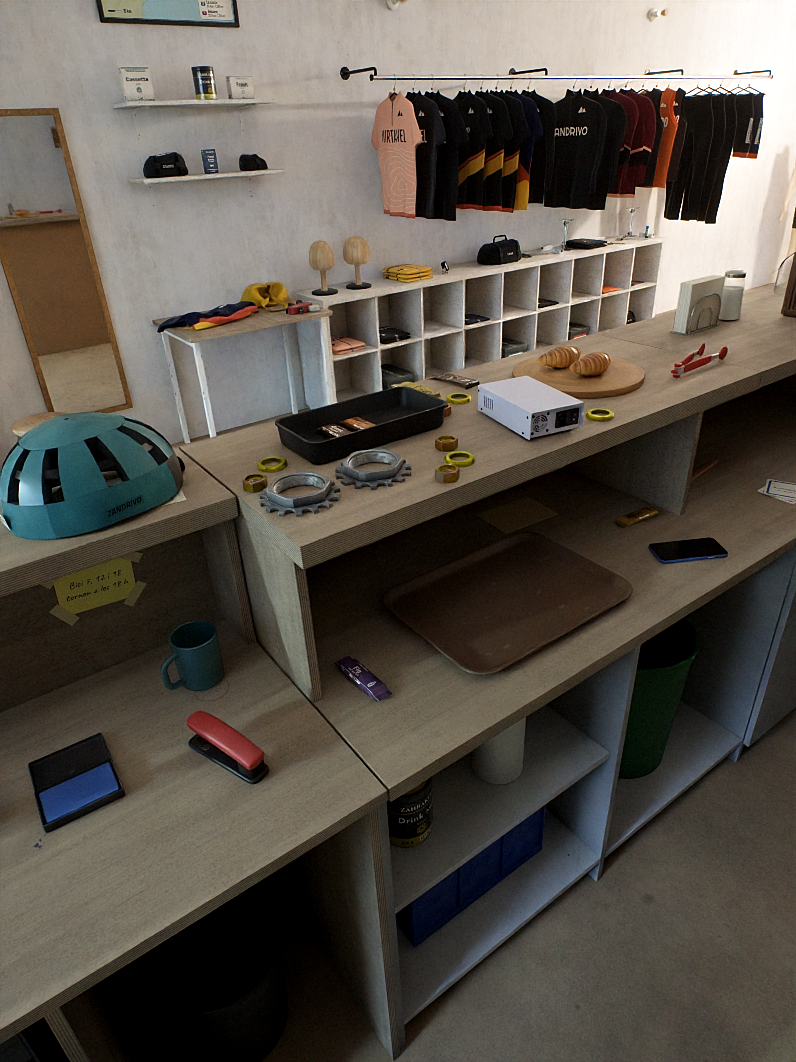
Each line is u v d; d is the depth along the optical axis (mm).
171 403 4336
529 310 5369
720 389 1461
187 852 916
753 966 1558
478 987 1546
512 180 4597
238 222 4146
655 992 1521
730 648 1931
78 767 1047
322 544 987
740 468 1842
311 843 933
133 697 1179
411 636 1288
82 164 3571
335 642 1283
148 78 3445
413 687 1170
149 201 3820
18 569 957
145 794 1001
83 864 908
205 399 3849
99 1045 1039
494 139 4411
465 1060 1426
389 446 1260
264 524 1055
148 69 3431
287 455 1245
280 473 1179
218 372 4437
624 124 4806
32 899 868
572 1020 1481
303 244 4438
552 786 1464
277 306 4237
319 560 995
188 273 4091
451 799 1447
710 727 2047
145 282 3971
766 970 1550
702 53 5852
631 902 1699
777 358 1612
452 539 1588
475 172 4444
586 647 1239
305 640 1081
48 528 1002
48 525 1000
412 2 4245
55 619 1198
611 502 1709
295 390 4817
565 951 1605
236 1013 1293
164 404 4312
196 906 851
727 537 1542
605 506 1692
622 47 5329
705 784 1990
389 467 1125
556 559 1489
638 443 1663
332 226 4507
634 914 1673
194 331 3766
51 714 1152
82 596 1208
